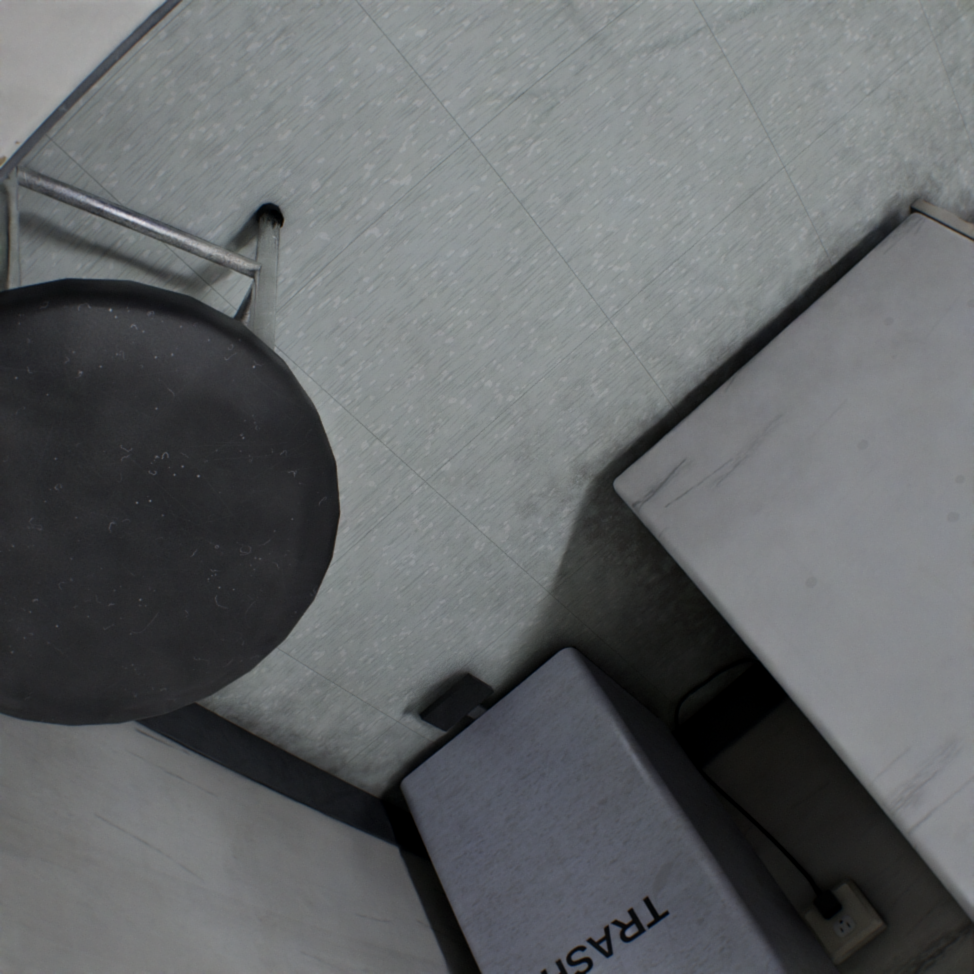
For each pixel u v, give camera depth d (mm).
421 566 1276
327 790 1389
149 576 577
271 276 796
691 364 1260
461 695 1383
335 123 912
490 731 1416
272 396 551
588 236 1095
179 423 530
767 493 1103
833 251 1245
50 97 173
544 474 1269
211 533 578
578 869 1202
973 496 938
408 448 1165
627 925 1116
